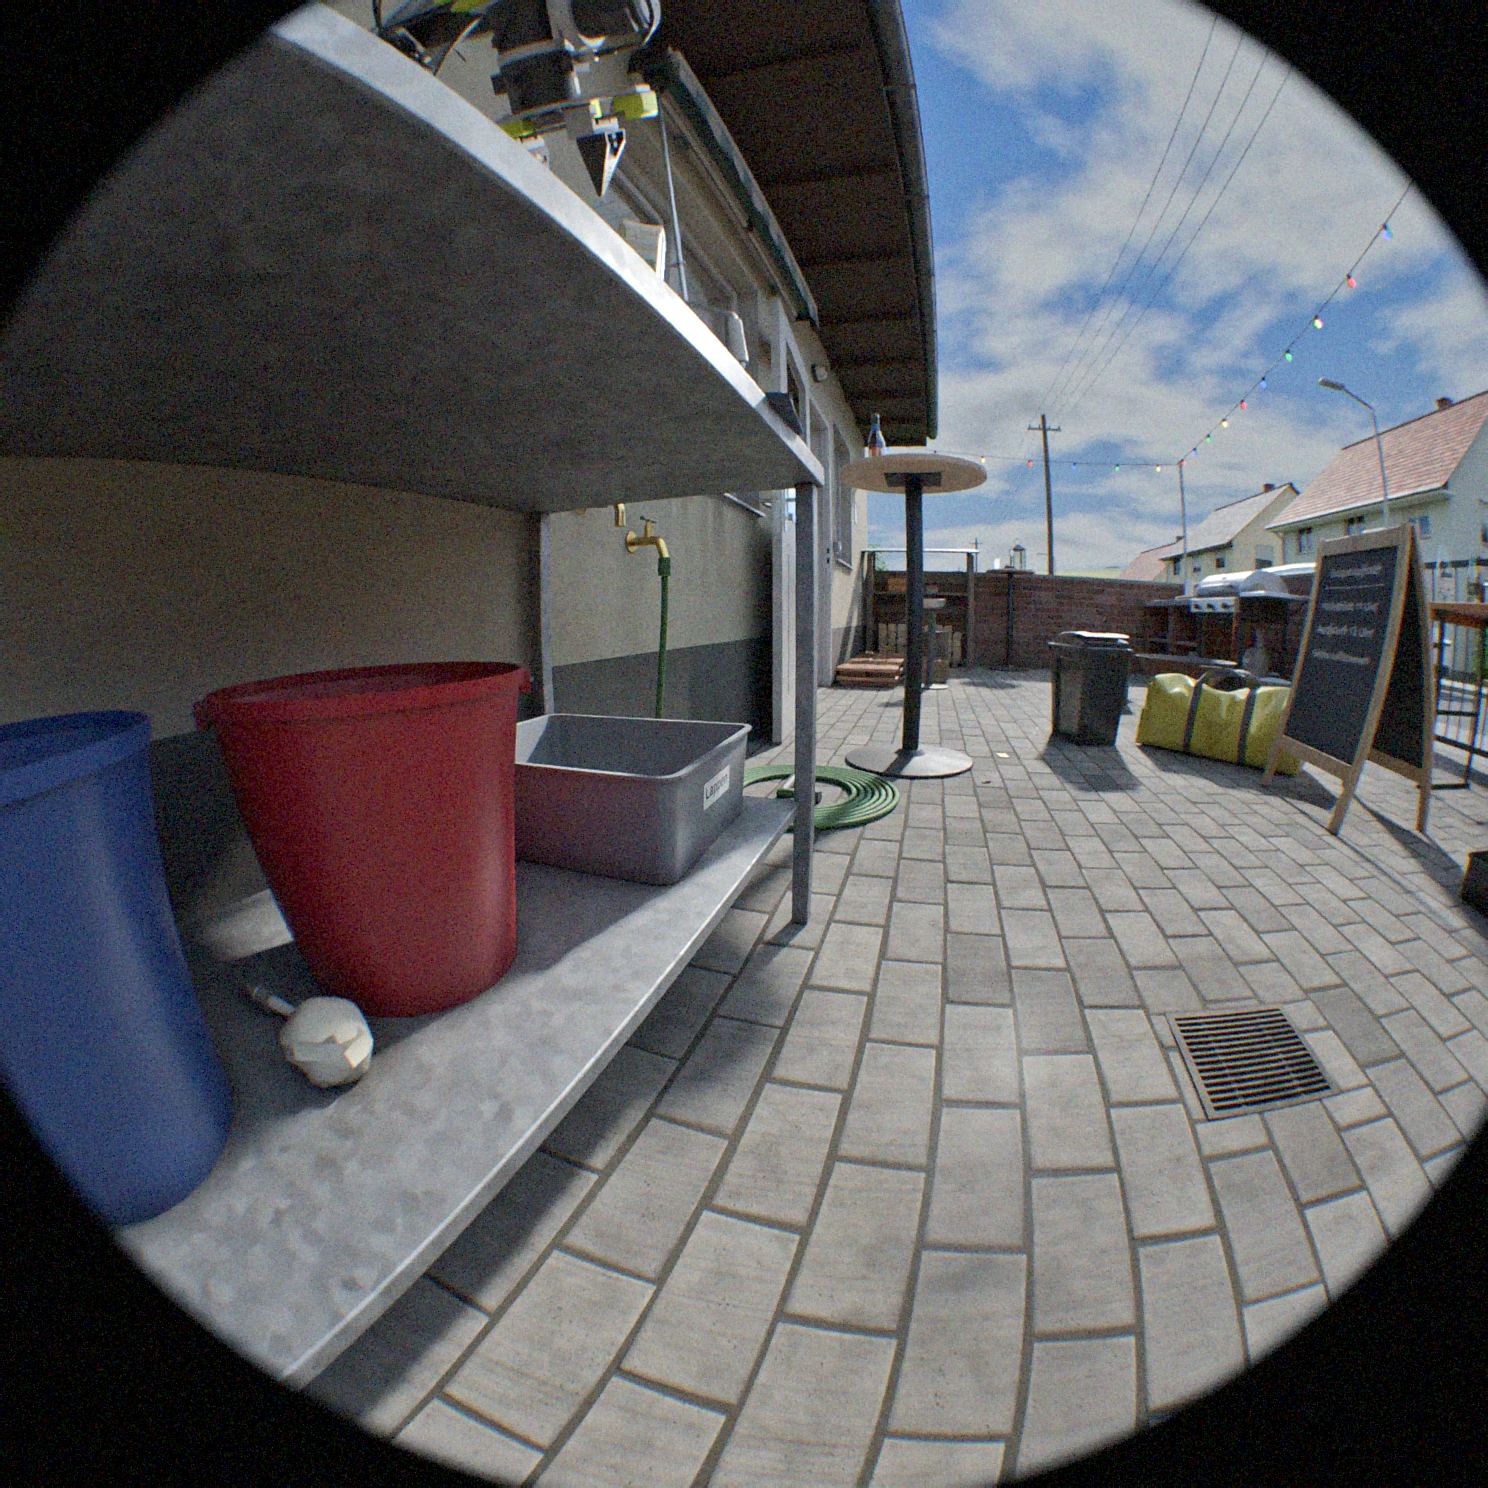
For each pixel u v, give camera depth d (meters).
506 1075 0.309
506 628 0.983
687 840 0.644
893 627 5.984
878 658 5.214
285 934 0.422
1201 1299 0.168
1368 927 0.603
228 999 0.302
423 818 0.337
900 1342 0.225
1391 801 1.139
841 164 1.690
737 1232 0.358
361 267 0.197
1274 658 3.433
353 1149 0.210
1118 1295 0.213
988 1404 0.143
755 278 2.180
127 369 0.178
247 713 0.263
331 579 0.618
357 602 0.666
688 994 0.750
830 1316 0.260
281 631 0.551
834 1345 0.229
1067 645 2.283
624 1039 0.378
